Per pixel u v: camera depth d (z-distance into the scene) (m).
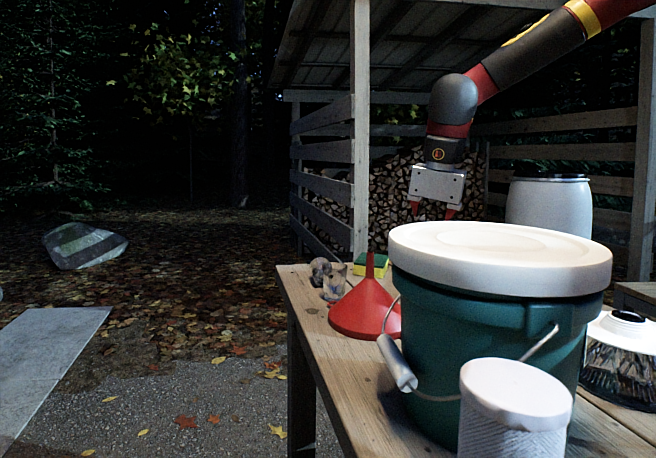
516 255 0.340
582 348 0.338
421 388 0.378
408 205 4.046
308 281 0.857
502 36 3.223
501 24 3.025
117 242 3.990
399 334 0.584
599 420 0.387
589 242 0.370
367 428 0.389
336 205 3.984
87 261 3.628
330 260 2.654
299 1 2.652
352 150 2.177
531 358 0.316
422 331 0.372
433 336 0.359
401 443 0.367
